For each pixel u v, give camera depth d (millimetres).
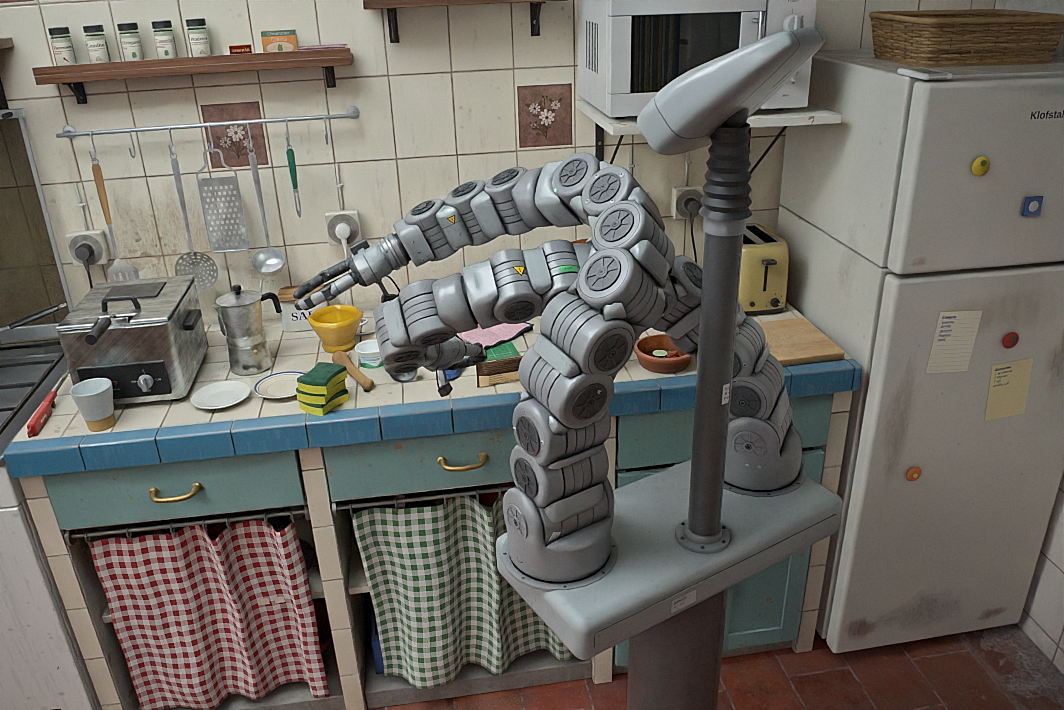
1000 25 1732
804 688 2151
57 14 1849
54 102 1925
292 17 1931
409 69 2020
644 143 2189
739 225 1114
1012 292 1802
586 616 1207
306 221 2136
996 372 1886
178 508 1764
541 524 1230
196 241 2113
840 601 2129
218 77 1960
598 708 2118
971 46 1750
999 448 1984
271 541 1878
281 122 2026
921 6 2145
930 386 1874
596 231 1165
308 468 1784
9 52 1865
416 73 2028
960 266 1754
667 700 1470
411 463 1806
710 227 1123
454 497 1929
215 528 2160
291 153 1990
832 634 2189
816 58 1988
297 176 2085
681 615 1382
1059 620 2149
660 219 1202
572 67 2078
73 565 1800
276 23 1931
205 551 1881
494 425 1781
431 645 2020
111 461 1678
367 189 2126
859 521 2012
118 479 1714
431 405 1764
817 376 1856
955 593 2171
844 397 1923
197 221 2093
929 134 1618
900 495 1996
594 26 1836
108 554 1828
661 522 1400
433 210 1362
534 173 1300
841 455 1992
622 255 1117
